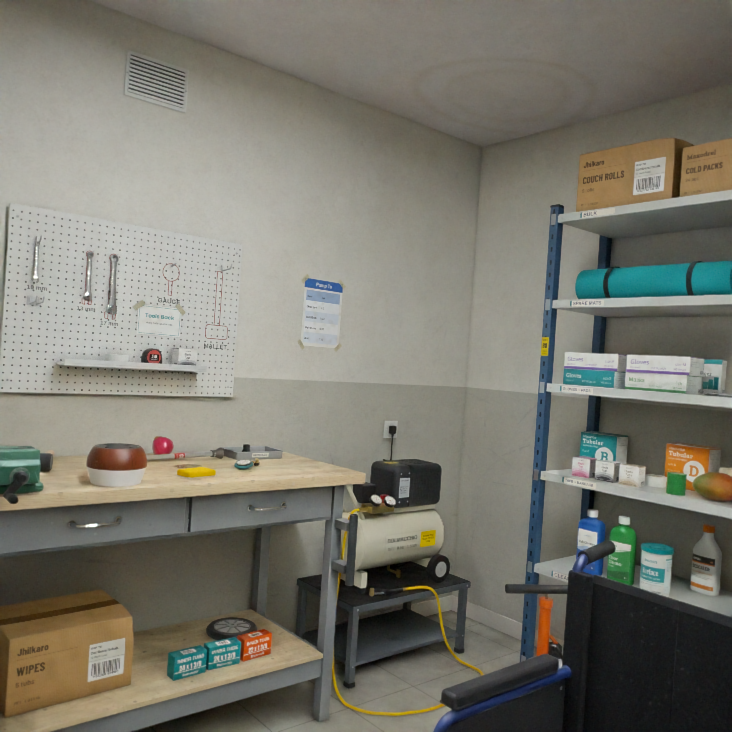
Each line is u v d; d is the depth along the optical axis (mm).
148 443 2638
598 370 2722
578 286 2808
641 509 2950
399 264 3401
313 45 2662
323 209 3099
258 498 2289
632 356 2617
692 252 2833
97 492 1899
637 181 2646
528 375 3434
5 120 2279
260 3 2371
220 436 2829
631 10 2257
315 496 2435
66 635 2030
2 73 2267
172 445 2544
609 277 2709
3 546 1808
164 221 2637
